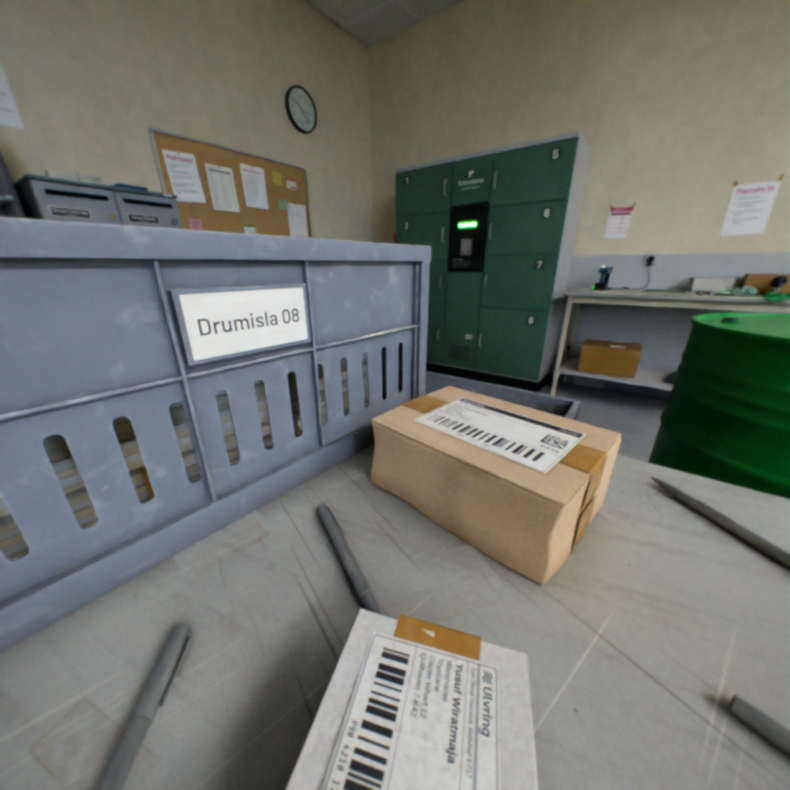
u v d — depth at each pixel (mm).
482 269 2860
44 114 1809
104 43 1926
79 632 251
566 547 297
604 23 2340
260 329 330
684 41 2154
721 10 2033
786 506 375
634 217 2552
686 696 211
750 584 285
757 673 223
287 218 3056
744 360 768
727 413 807
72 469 321
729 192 2232
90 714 205
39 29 1734
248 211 2765
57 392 236
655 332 2685
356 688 169
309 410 414
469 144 3076
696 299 2049
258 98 2648
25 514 238
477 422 373
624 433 2215
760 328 848
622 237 2627
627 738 193
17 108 1733
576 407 896
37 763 185
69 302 230
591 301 2405
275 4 2597
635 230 2571
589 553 316
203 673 225
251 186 2735
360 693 167
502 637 246
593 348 2558
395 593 279
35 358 224
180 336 281
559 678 221
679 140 2296
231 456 439
